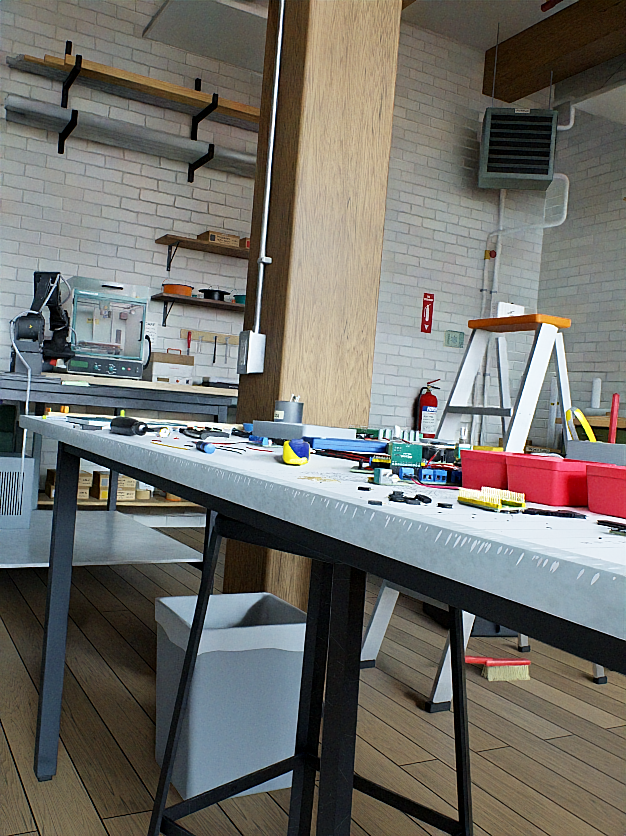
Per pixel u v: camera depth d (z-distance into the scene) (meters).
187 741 1.572
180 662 1.615
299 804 1.377
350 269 2.088
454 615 1.156
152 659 2.443
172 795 1.610
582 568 0.325
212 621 1.828
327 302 2.059
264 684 1.624
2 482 3.190
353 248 2.090
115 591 3.261
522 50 5.713
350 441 1.194
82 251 4.697
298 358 2.026
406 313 5.840
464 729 1.130
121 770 1.700
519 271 6.351
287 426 1.285
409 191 5.804
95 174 4.713
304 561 2.061
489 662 2.498
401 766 1.828
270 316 2.085
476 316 6.160
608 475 0.530
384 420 5.789
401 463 0.722
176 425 1.438
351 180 2.077
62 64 4.322
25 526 3.244
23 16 4.481
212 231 4.845
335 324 2.074
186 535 4.773
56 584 1.613
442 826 1.177
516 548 0.359
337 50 2.040
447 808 1.646
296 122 2.024
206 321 5.091
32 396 2.554
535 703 2.321
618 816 1.670
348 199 2.076
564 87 6.347
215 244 4.843
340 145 2.057
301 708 1.345
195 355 5.066
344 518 0.492
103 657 2.426
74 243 4.672
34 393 2.557
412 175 5.810
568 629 0.426
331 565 1.313
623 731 2.155
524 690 2.429
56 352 3.424
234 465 0.721
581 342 6.018
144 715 2.006
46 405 4.637
